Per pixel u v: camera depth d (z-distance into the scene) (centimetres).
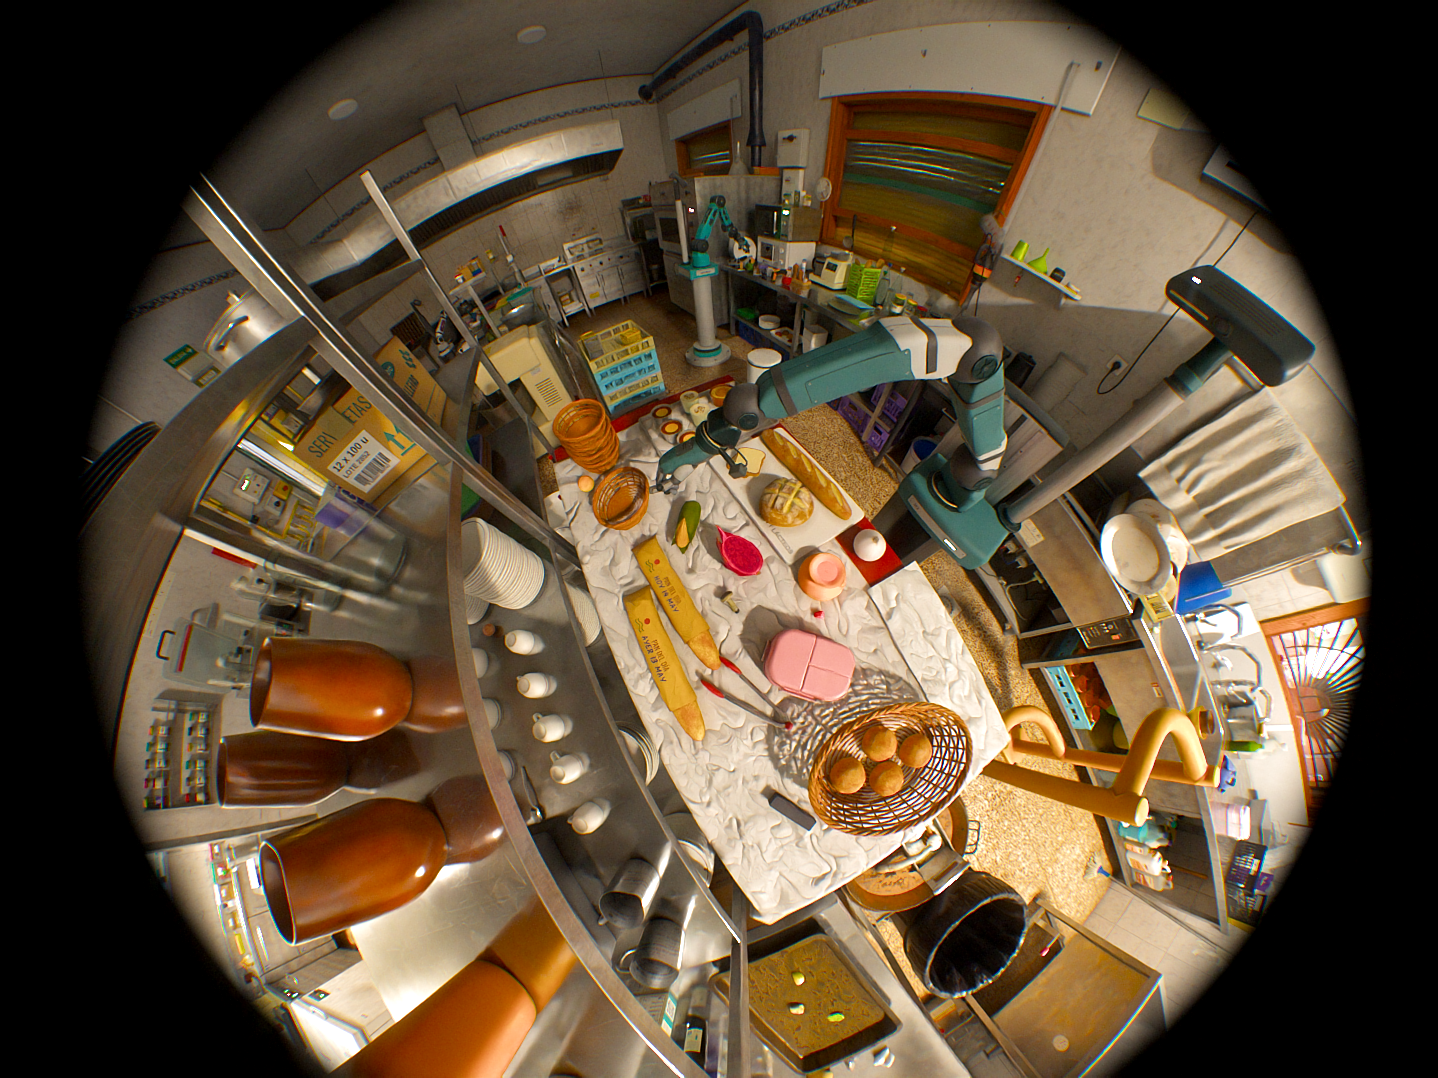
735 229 148.0
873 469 186.3
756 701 59.2
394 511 35.4
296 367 19.0
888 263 122.6
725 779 52.7
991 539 53.8
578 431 78.5
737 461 79.6
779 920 38.5
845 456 191.8
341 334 14.6
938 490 59.8
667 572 67.4
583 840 41.2
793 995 25.8
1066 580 84.6
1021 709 85.1
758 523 74.2
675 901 35.7
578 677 55.5
